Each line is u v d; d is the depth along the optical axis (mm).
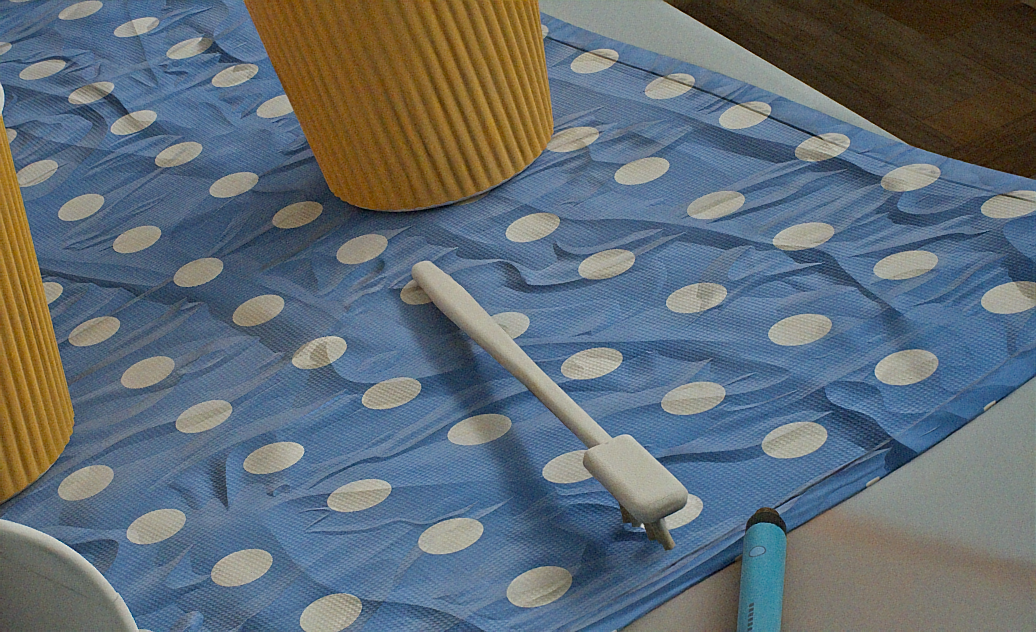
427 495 698
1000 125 2544
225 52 944
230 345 783
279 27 794
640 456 657
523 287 769
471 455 708
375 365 755
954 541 633
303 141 875
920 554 632
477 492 694
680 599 640
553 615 645
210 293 810
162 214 858
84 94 945
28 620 642
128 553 710
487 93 801
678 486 642
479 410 724
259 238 830
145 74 946
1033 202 740
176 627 678
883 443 668
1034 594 611
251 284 809
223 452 738
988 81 2615
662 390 711
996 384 677
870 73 2685
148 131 909
